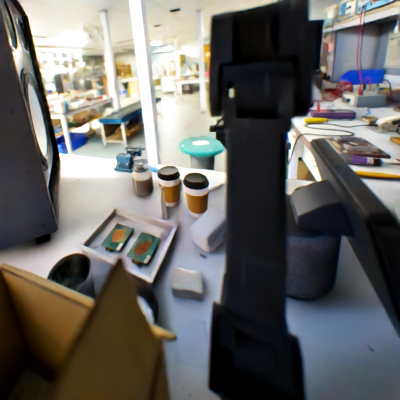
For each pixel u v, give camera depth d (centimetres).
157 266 38.4
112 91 382.8
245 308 19.4
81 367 10.4
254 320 19.1
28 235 45.6
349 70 198.9
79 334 11.1
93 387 10.7
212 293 35.0
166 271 39.8
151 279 36.2
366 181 57.8
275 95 18.0
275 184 18.3
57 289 21.7
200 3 386.5
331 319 29.8
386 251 20.1
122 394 12.1
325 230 30.3
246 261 19.4
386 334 27.6
